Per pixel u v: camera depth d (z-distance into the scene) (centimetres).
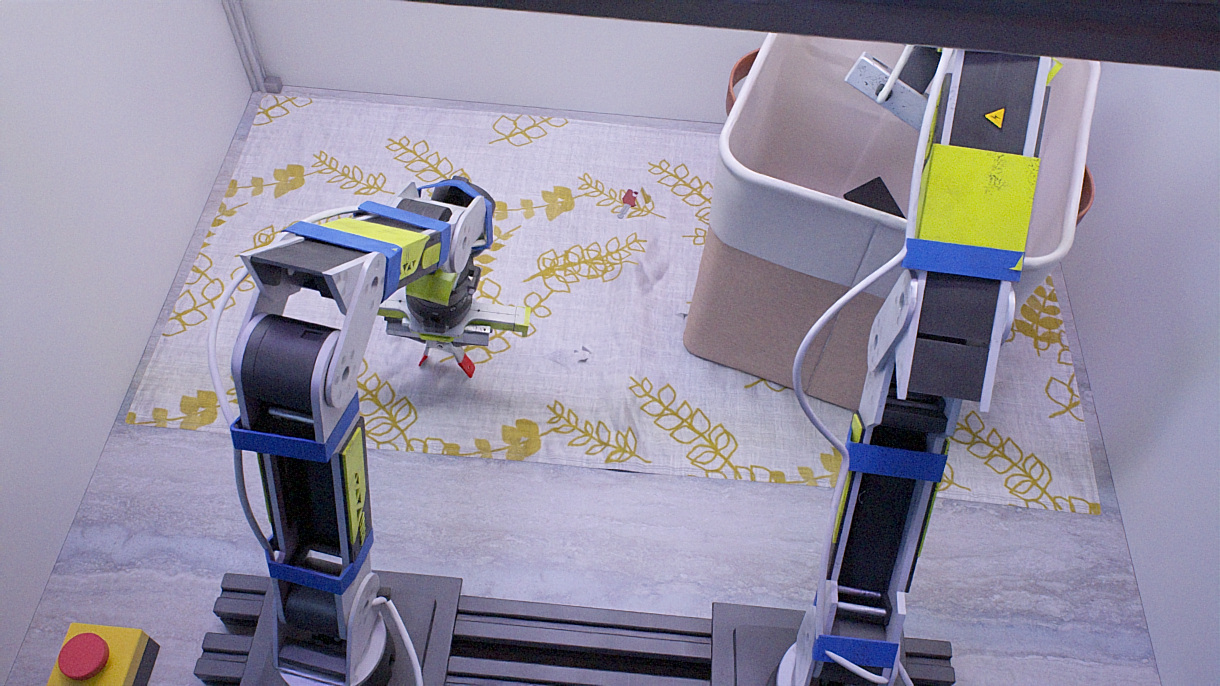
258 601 93.3
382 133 134.7
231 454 106.3
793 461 108.5
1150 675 96.7
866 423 72.3
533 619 93.9
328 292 60.0
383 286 66.2
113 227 104.0
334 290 59.5
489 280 121.1
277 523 72.8
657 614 94.1
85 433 102.1
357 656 80.0
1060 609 100.1
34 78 87.9
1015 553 103.4
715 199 95.3
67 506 99.9
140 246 110.2
